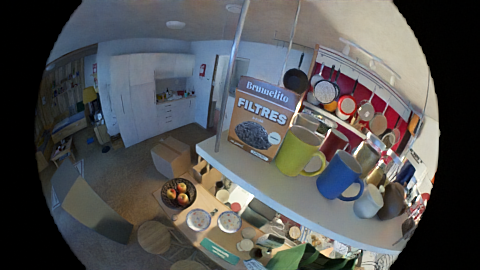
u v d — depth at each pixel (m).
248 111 0.254
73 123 1.345
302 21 0.576
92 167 1.243
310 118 0.389
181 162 1.891
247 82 0.231
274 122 0.233
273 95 0.214
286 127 0.223
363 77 0.709
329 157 0.318
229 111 1.898
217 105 4.863
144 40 1.677
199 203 0.706
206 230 0.559
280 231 0.770
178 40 2.365
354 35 0.355
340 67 0.849
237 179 0.230
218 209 0.702
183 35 1.847
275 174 0.250
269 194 0.203
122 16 0.415
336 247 0.532
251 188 0.215
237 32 0.147
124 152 1.965
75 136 1.409
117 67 1.234
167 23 0.969
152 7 0.487
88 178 1.016
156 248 0.515
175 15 0.786
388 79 0.432
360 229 0.114
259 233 0.594
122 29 0.747
